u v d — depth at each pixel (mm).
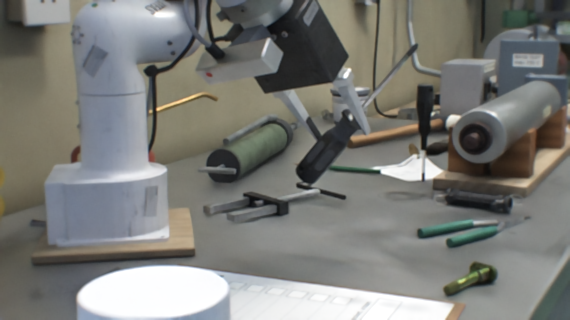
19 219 1161
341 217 1158
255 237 1070
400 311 814
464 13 3118
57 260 973
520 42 2118
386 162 1512
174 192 1305
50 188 996
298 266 959
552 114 1560
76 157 1191
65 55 1282
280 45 880
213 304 468
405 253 1003
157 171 1049
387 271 940
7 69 1183
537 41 2100
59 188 997
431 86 1325
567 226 1110
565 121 1543
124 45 993
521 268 948
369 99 942
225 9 857
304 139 1742
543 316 875
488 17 3419
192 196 1279
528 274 929
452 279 914
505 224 1102
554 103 1557
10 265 971
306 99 2021
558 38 3818
